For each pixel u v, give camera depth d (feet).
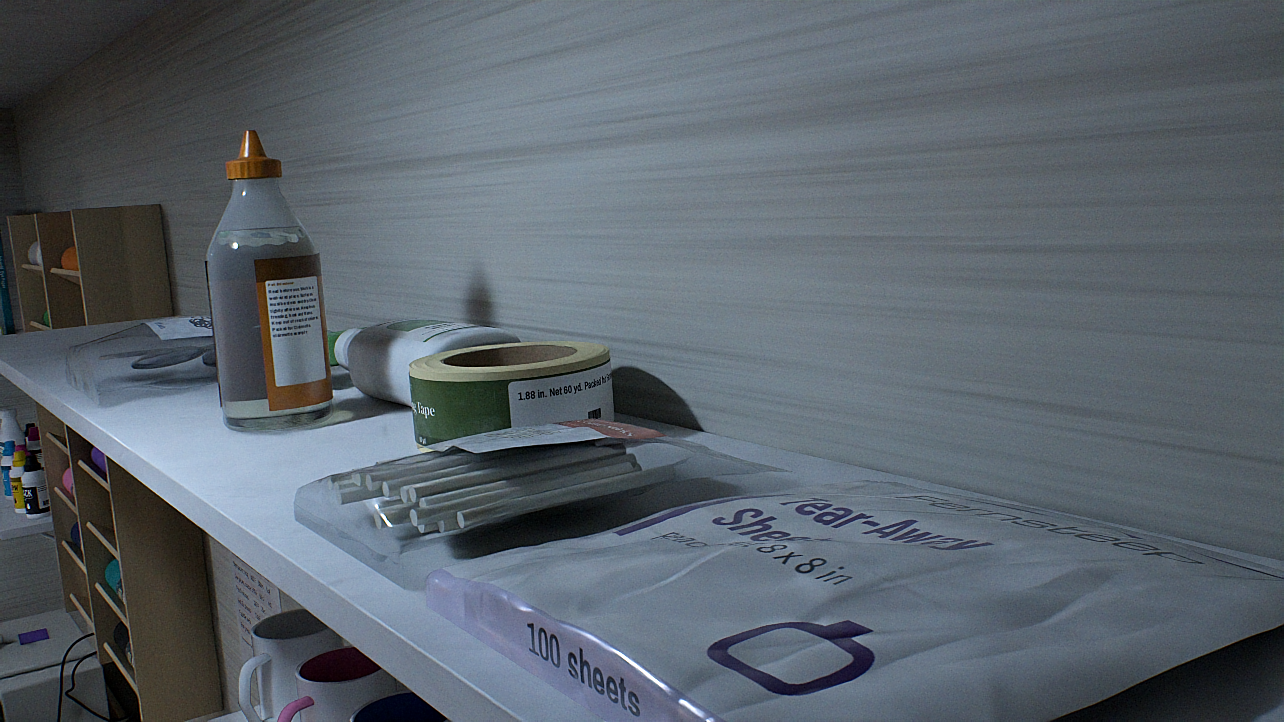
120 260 5.390
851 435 1.890
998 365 1.630
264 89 4.022
